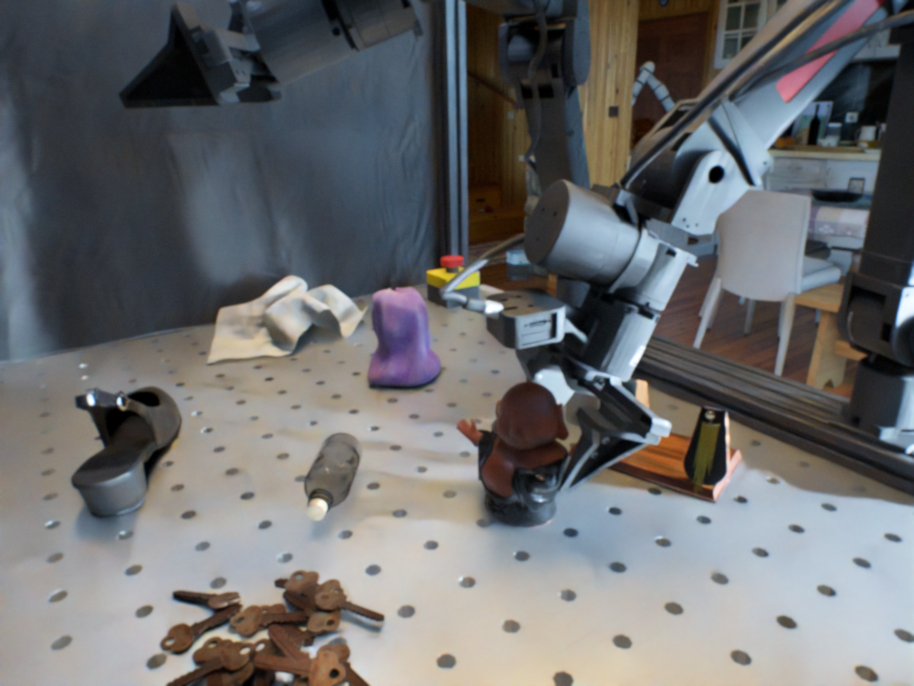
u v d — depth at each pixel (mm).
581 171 750
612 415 442
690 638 392
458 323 1003
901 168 488
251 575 456
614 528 500
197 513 529
